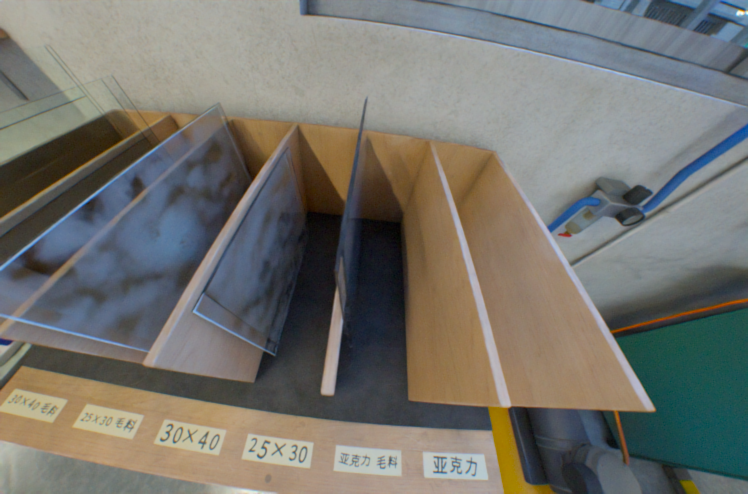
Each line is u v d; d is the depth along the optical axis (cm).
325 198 58.2
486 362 17.8
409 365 38.0
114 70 37.7
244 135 44.9
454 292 25.6
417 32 31.1
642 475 85.9
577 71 32.2
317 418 33.3
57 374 32.4
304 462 29.7
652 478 85.3
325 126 42.4
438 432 33.3
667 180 45.3
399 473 29.7
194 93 40.8
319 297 46.6
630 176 45.8
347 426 33.0
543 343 26.4
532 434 59.6
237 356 28.5
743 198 46.2
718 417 62.8
